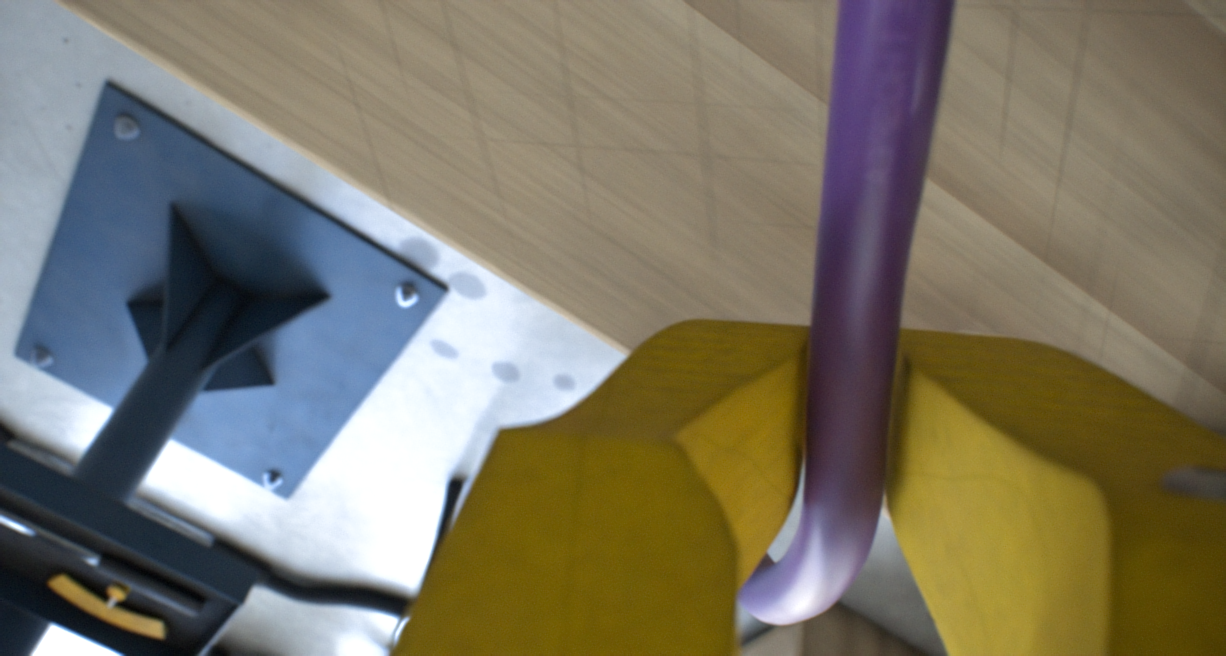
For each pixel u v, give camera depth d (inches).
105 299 59.64
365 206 51.89
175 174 52.45
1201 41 4.46
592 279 5.97
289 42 5.32
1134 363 5.64
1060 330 5.59
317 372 60.32
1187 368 5.59
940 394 2.33
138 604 41.05
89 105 51.00
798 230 5.49
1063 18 4.51
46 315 61.56
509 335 55.88
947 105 4.87
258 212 53.07
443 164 5.64
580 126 5.32
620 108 5.21
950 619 2.46
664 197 5.51
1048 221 5.17
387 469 65.62
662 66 5.01
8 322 63.16
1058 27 4.54
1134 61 4.57
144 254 56.63
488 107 5.35
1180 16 4.41
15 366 65.91
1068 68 4.65
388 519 69.17
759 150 5.21
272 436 65.10
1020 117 4.84
